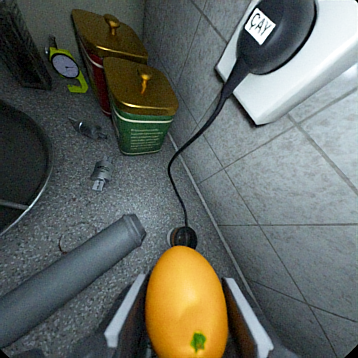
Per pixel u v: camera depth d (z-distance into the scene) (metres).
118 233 0.150
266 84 0.096
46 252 0.156
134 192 0.225
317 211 0.122
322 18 0.068
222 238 0.251
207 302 0.057
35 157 0.190
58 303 0.120
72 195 0.190
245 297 0.067
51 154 0.186
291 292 0.165
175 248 0.081
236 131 0.166
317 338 0.153
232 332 0.063
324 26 0.068
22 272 0.143
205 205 0.269
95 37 0.173
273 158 0.139
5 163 0.174
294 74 0.083
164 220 0.225
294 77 0.083
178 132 0.285
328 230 0.119
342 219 0.110
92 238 0.149
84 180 0.204
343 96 0.093
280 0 0.064
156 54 0.277
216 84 0.173
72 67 0.231
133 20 0.286
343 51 0.066
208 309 0.056
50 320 0.137
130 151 0.234
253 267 0.207
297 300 0.162
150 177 0.251
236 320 0.058
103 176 0.191
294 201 0.134
